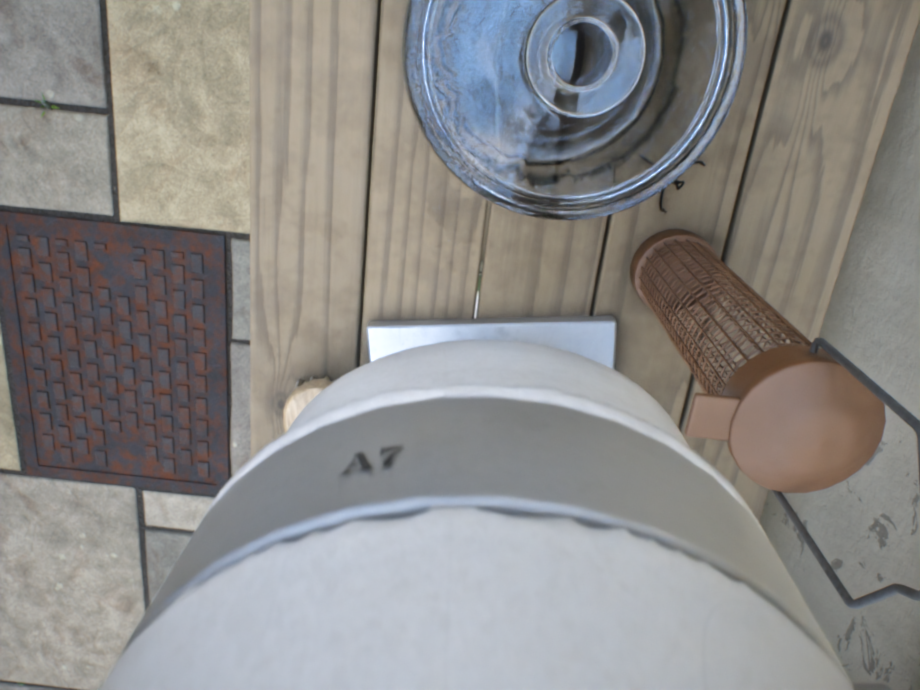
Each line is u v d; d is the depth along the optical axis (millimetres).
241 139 1306
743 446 326
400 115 531
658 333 588
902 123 604
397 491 61
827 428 310
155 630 59
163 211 1361
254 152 545
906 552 537
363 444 70
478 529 55
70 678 1825
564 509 59
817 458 315
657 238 544
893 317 586
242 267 1398
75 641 1778
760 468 328
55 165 1336
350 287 583
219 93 1277
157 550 1664
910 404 552
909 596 242
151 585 1702
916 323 556
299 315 594
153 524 1637
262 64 521
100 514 1632
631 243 561
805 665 53
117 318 1451
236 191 1342
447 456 65
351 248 570
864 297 631
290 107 532
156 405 1523
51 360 1489
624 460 69
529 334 575
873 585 572
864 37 500
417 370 117
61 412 1535
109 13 1235
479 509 59
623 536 57
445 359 119
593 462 67
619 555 55
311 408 123
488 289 579
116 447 1566
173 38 1246
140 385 1507
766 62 508
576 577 51
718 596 55
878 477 582
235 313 1436
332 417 80
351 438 73
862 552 592
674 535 60
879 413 318
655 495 65
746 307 395
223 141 1308
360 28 510
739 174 538
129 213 1365
